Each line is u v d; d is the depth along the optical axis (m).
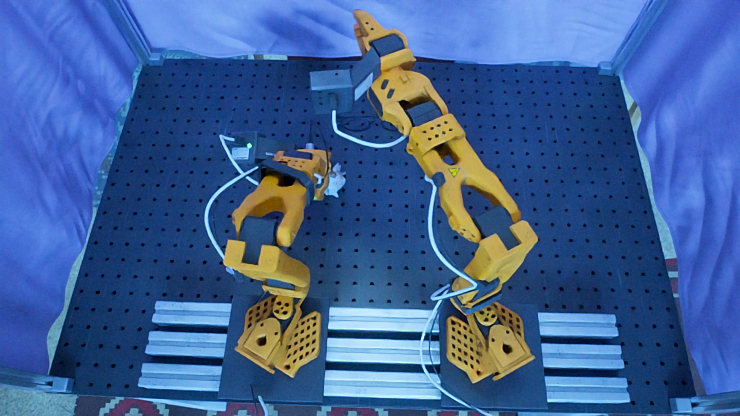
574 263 0.726
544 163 0.803
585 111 0.850
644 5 0.765
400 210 0.767
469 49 0.874
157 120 0.847
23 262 0.626
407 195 0.779
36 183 0.634
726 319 0.596
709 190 0.653
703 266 0.657
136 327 0.688
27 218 0.620
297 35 0.862
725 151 0.612
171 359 0.668
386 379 0.627
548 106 0.855
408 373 0.630
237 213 0.459
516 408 0.607
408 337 0.680
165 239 0.747
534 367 0.626
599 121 0.840
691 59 0.699
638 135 0.821
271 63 0.902
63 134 0.707
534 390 0.614
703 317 0.641
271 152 0.622
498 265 0.446
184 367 0.634
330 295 0.707
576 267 0.723
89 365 0.664
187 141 0.827
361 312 0.665
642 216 0.760
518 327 0.639
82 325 0.689
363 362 0.646
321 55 0.905
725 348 0.600
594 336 0.657
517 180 0.790
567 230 0.750
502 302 0.701
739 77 0.595
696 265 0.675
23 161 0.612
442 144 0.507
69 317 0.694
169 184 0.790
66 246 0.705
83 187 0.755
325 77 0.474
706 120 0.656
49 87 0.660
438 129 0.488
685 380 0.651
